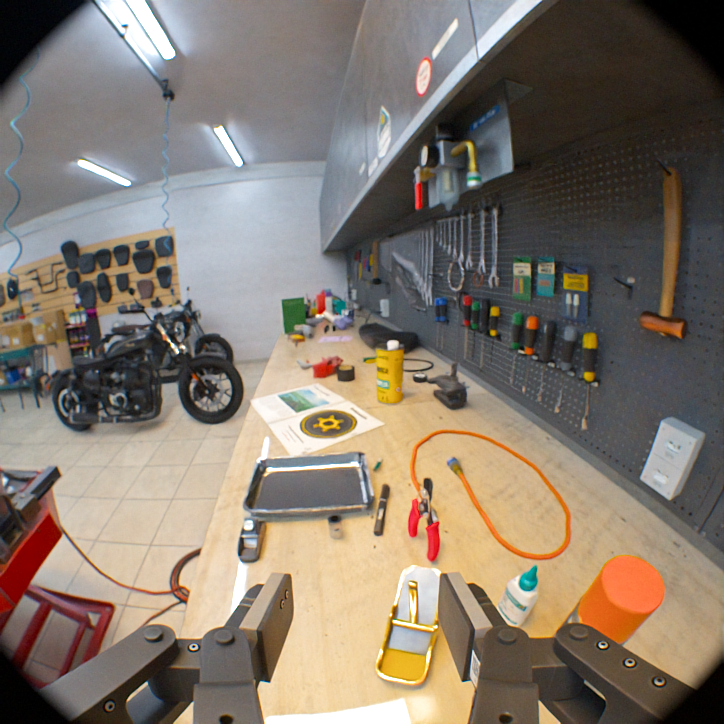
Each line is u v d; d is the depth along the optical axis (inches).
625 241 17.52
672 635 7.52
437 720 7.52
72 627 27.47
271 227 159.68
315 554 17.21
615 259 18.85
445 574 3.72
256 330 175.96
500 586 13.99
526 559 15.46
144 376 99.71
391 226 78.38
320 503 21.79
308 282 173.52
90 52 31.82
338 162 65.67
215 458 84.72
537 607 12.18
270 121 97.13
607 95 11.57
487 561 15.85
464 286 44.66
